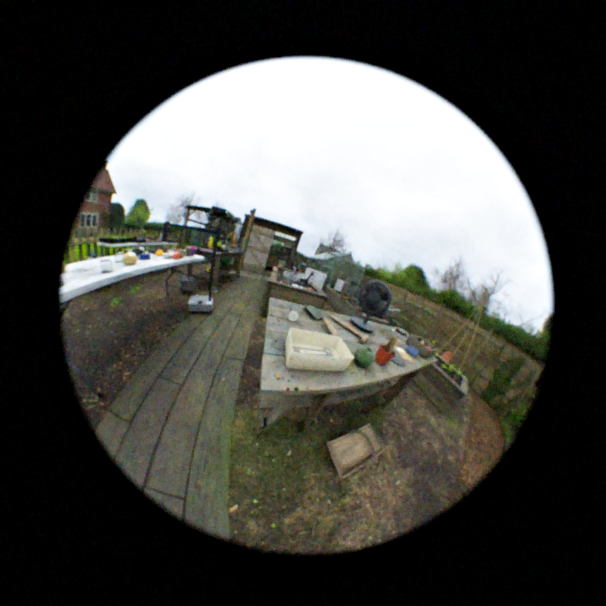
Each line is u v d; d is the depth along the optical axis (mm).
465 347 1995
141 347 527
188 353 807
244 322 1618
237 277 3424
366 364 361
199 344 959
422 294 4676
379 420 800
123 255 308
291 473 349
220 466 263
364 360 361
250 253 4388
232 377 844
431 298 3933
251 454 396
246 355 1132
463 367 1876
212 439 377
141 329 642
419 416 822
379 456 471
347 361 321
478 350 1503
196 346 920
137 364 411
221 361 929
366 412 852
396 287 5299
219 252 1798
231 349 1109
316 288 2421
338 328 633
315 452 501
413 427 694
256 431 525
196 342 958
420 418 793
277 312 561
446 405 804
